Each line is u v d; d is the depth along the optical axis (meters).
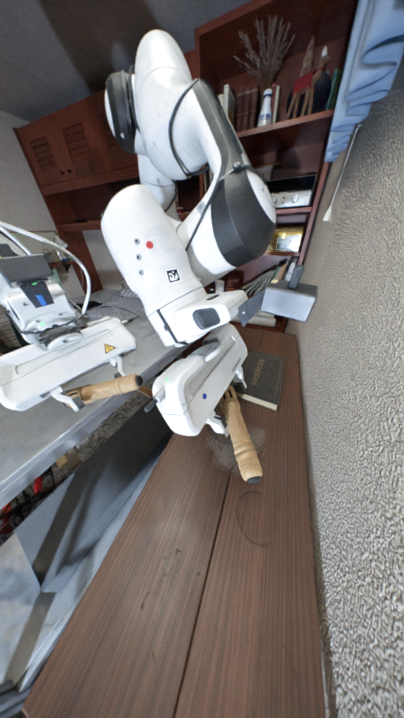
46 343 0.303
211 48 1.021
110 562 0.304
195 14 0.978
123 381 0.271
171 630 0.250
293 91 0.959
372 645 0.187
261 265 1.792
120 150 1.468
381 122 0.445
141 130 0.279
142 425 0.966
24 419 0.404
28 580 0.602
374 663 0.181
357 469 0.267
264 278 1.653
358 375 0.316
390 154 0.365
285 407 0.553
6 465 0.323
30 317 0.250
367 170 0.472
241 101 1.143
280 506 0.357
